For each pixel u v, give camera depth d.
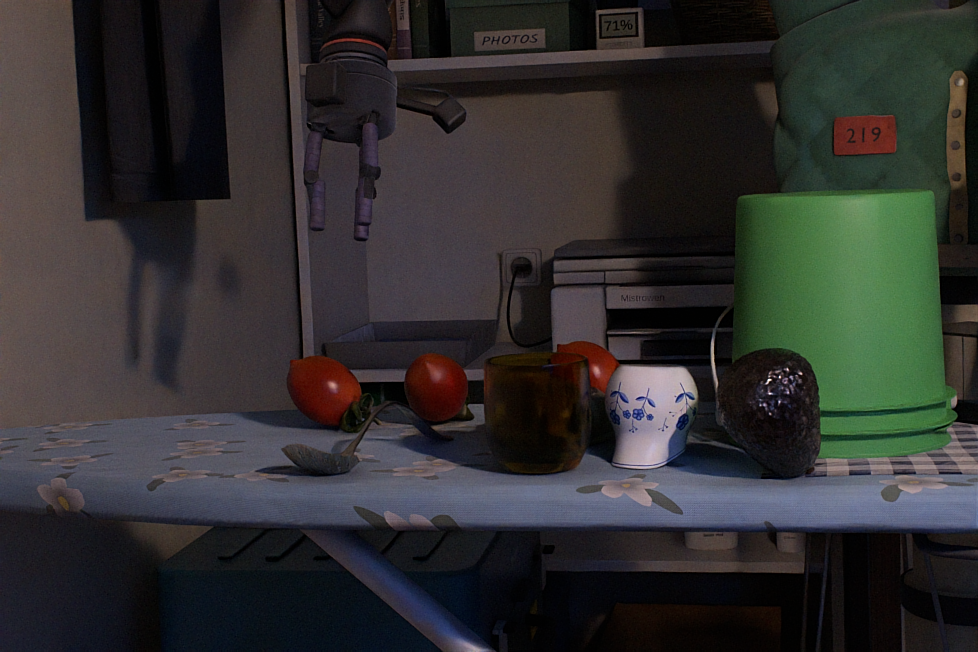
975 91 1.530
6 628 1.599
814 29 1.654
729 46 2.455
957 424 1.253
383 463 1.175
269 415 1.430
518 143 2.940
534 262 2.920
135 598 1.931
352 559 1.234
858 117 1.591
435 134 2.964
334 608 1.616
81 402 1.786
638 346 2.534
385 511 1.083
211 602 1.638
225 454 1.238
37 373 1.678
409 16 2.586
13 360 1.624
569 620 2.938
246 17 2.414
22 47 1.663
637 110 2.897
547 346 2.868
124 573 1.899
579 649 3.031
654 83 2.886
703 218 2.899
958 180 1.540
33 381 1.668
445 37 2.735
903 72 1.563
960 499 1.018
